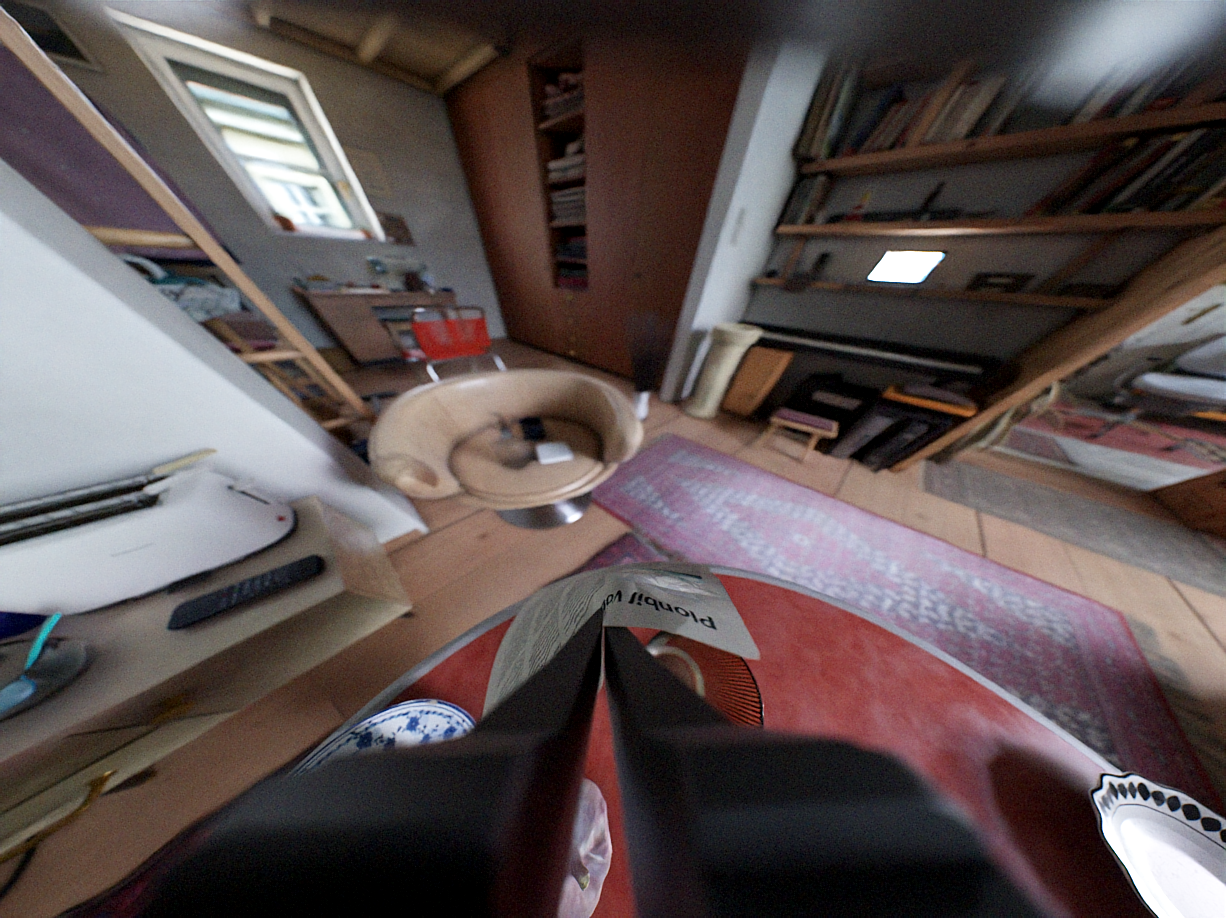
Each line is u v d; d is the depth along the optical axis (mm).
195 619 399
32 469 384
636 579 111
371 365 2445
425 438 713
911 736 218
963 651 772
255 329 1560
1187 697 712
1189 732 656
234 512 451
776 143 1146
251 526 473
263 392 573
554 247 2221
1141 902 163
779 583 322
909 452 1481
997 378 1303
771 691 237
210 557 450
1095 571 1035
